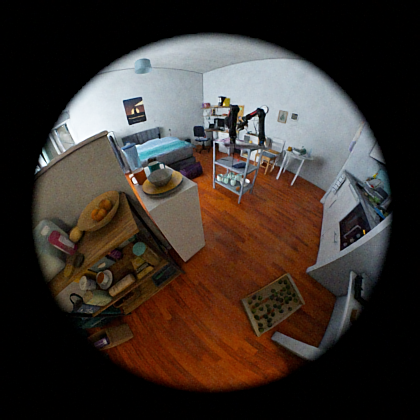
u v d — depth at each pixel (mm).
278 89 1472
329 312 552
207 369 390
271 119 2152
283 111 1785
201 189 1988
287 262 1059
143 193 564
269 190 1991
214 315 755
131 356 369
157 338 562
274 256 1127
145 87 1660
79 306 257
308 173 2265
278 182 2218
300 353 230
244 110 2470
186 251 987
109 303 404
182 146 2046
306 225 1402
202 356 482
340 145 1263
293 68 863
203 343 571
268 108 1995
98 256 265
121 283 467
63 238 206
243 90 2026
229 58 1251
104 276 465
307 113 1427
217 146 4069
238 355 478
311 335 456
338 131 1134
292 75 1009
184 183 614
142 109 2075
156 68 1387
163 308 773
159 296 849
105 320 495
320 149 1698
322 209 1644
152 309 751
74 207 325
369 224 372
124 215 399
